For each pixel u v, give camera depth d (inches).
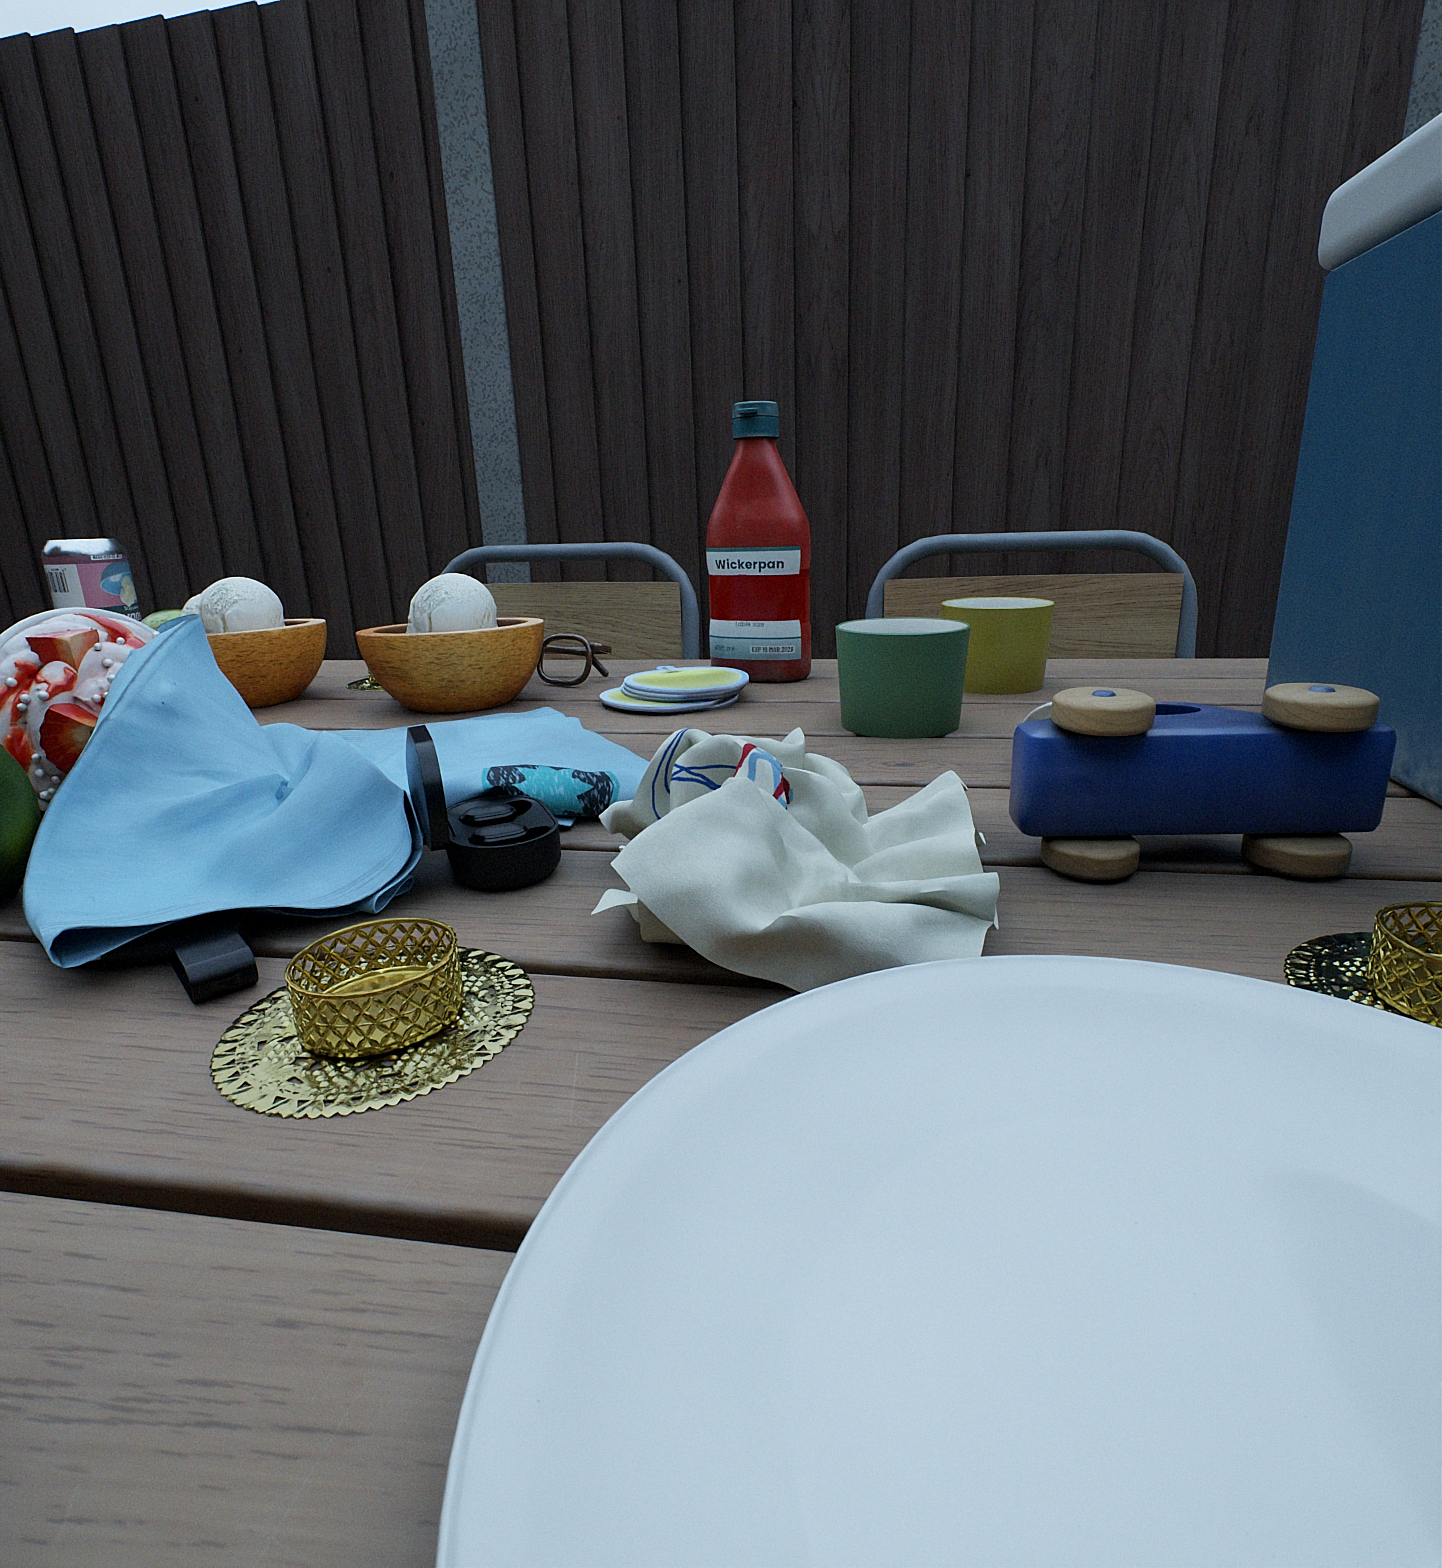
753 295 62.96
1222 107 55.37
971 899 9.00
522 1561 3.66
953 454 63.49
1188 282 58.10
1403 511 15.19
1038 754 11.54
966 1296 5.36
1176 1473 4.35
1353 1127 6.52
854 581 67.62
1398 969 9.19
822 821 12.19
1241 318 58.22
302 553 74.71
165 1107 7.71
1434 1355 4.90
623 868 9.04
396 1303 5.69
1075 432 62.07
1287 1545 4.03
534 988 9.51
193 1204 6.89
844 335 62.45
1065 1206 6.03
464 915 11.34
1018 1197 6.12
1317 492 18.26
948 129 57.93
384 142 64.15
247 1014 9.09
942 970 8.13
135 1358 5.37
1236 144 55.70
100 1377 5.25
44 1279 5.96
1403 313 15.31
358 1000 9.18
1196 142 55.89
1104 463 62.12
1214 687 24.05
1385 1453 4.41
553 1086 7.84
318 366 69.79
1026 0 55.20
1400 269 15.43
